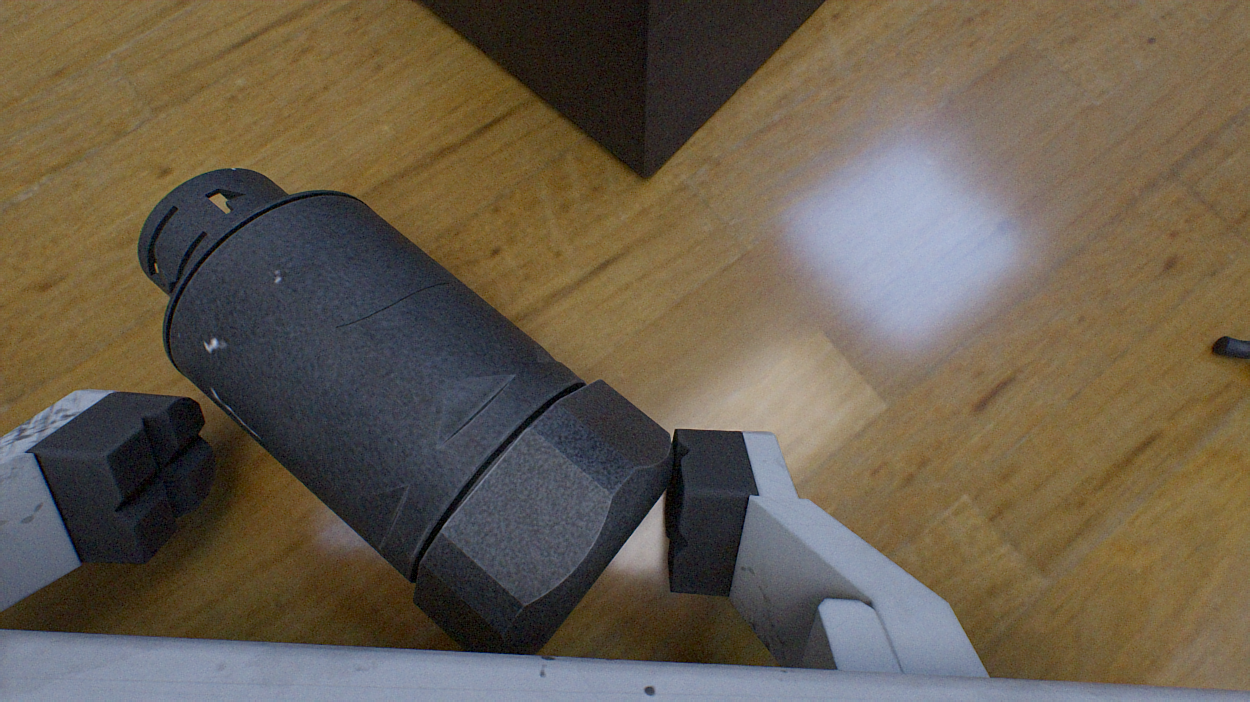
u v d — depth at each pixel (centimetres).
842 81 12.7
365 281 8.0
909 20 13.1
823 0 13.0
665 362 11.2
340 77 12.8
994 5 13.2
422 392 7.5
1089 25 13.1
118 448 7.8
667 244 11.8
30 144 12.4
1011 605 10.2
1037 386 11.1
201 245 8.6
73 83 12.7
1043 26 13.1
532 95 12.6
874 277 11.7
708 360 11.3
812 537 7.2
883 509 10.6
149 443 8.4
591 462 7.3
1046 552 10.4
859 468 10.8
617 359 11.3
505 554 7.0
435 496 7.2
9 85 12.7
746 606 8.3
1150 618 10.2
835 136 12.4
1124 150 12.3
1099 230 11.9
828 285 11.6
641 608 10.2
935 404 11.1
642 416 8.8
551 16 9.6
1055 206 12.0
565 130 12.4
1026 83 12.7
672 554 8.7
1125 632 10.1
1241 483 10.7
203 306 7.9
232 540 10.5
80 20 13.1
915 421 11.0
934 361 11.2
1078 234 11.9
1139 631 10.1
